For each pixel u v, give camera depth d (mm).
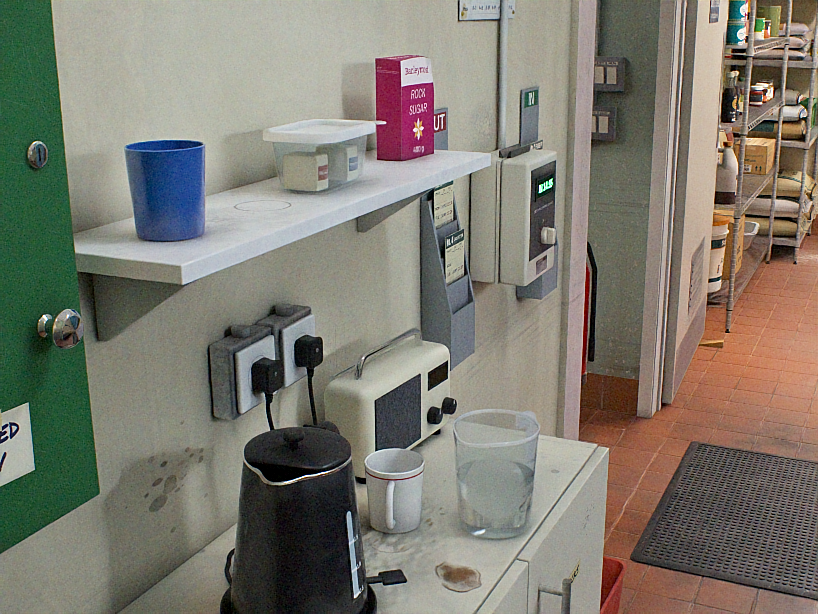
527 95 2291
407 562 1326
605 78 3772
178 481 1302
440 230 1887
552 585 1448
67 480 899
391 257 1780
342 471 1115
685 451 3781
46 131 829
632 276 3971
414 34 1758
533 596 1367
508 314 2364
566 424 2849
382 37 1655
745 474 3573
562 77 2521
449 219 1935
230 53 1295
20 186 811
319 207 1205
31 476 859
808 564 3001
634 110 3801
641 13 3699
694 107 3935
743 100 4801
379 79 1519
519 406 2517
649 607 2810
